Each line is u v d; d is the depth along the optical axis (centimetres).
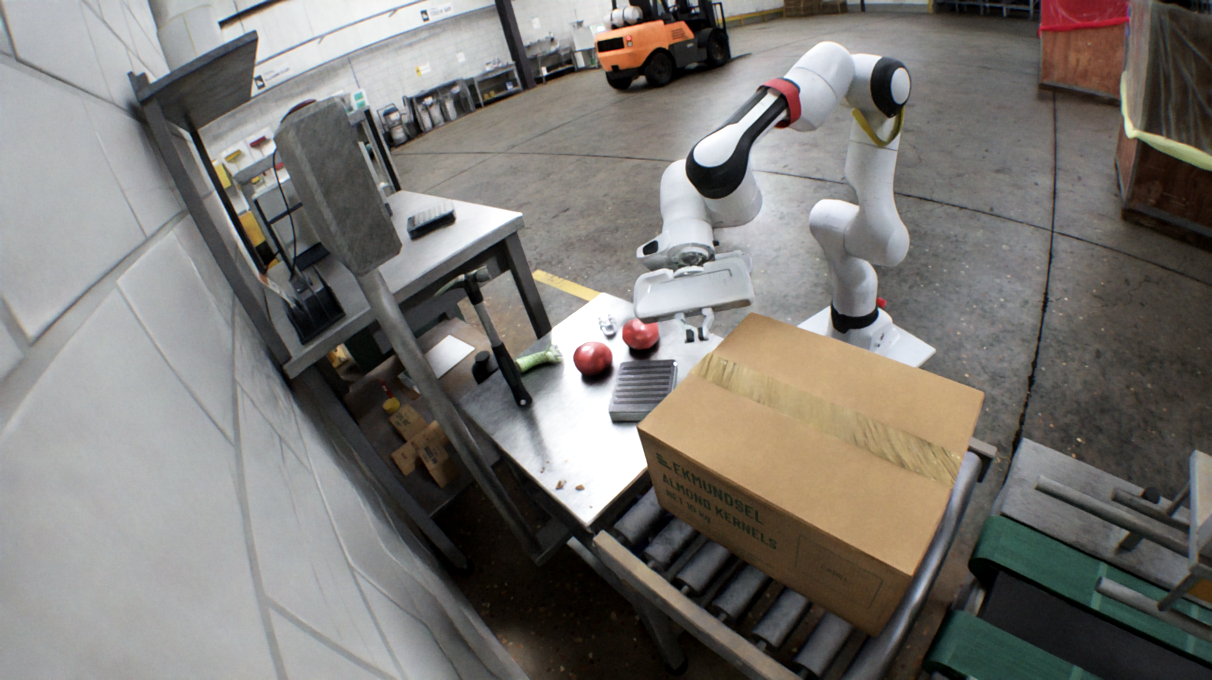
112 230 29.5
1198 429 90.4
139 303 30.3
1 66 12.0
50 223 17.7
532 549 102.5
